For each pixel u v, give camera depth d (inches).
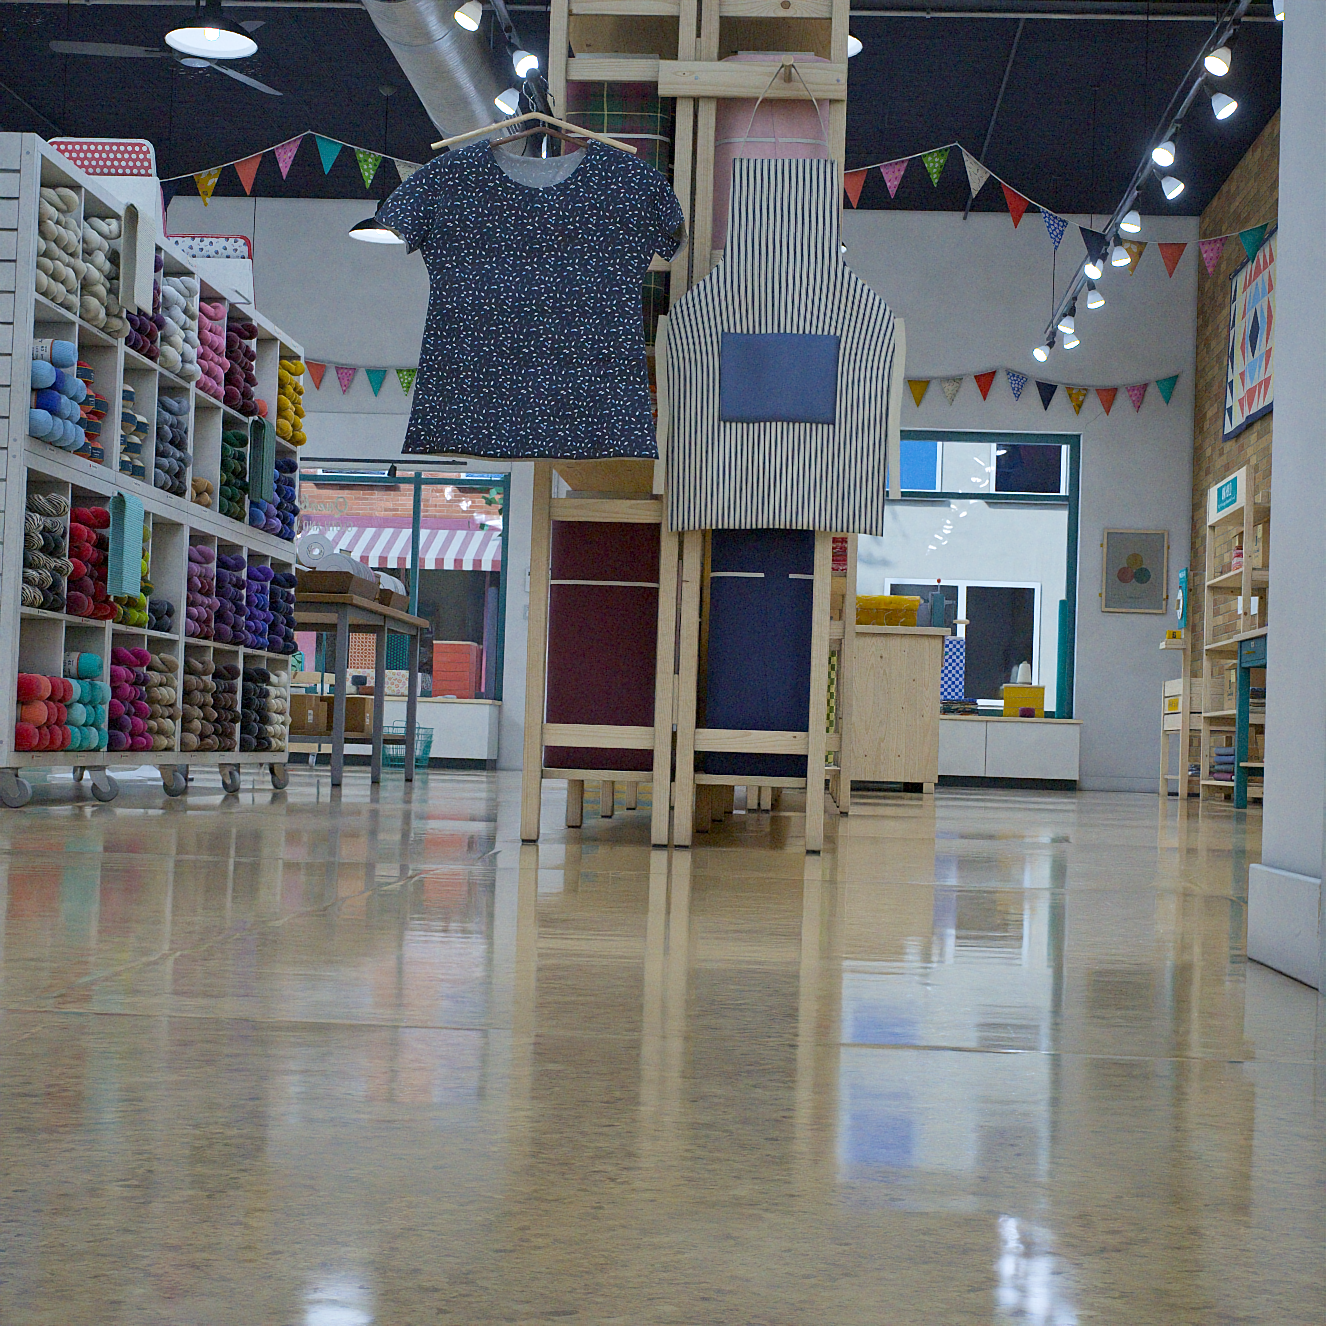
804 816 281.92
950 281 652.41
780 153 183.04
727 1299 32.63
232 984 71.27
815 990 75.55
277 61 530.35
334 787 352.10
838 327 177.95
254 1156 42.40
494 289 172.31
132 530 237.93
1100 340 649.22
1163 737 568.97
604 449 171.47
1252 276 559.39
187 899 106.67
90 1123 45.32
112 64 537.32
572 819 214.64
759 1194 40.44
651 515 180.98
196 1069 53.07
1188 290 648.28
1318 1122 50.95
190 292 266.73
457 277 172.67
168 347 260.09
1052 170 603.99
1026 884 144.69
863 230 654.46
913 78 526.36
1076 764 624.08
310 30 506.17
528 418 171.45
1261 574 486.50
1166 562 644.86
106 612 238.52
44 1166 40.73
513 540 657.06
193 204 666.46
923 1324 31.58
